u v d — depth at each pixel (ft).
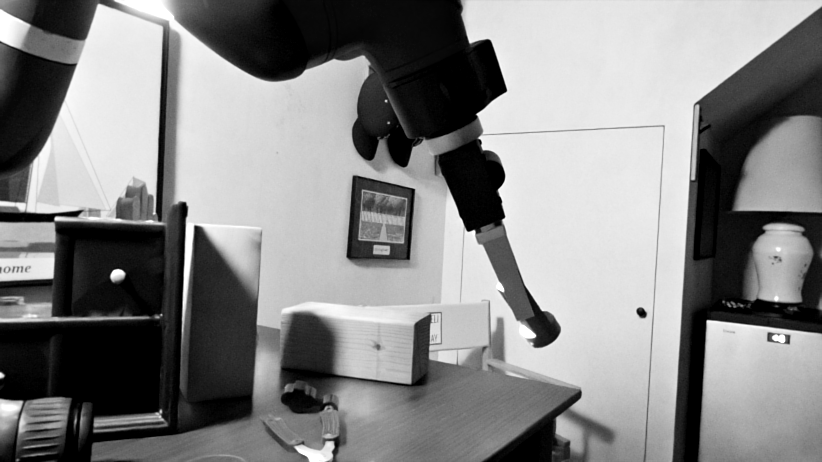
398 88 1.524
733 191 7.619
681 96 6.193
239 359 2.259
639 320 6.413
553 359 6.960
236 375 2.255
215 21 1.218
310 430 1.952
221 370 2.224
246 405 2.178
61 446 1.386
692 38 6.138
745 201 7.268
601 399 6.637
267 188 5.116
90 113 3.757
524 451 2.455
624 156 6.520
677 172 6.209
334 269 5.939
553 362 6.959
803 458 6.371
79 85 3.690
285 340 2.709
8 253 3.404
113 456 1.669
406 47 1.450
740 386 6.716
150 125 4.112
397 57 1.470
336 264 5.961
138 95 4.025
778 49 6.013
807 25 5.815
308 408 2.110
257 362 2.832
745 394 6.687
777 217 8.328
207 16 1.218
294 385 2.148
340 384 2.521
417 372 2.625
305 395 2.103
